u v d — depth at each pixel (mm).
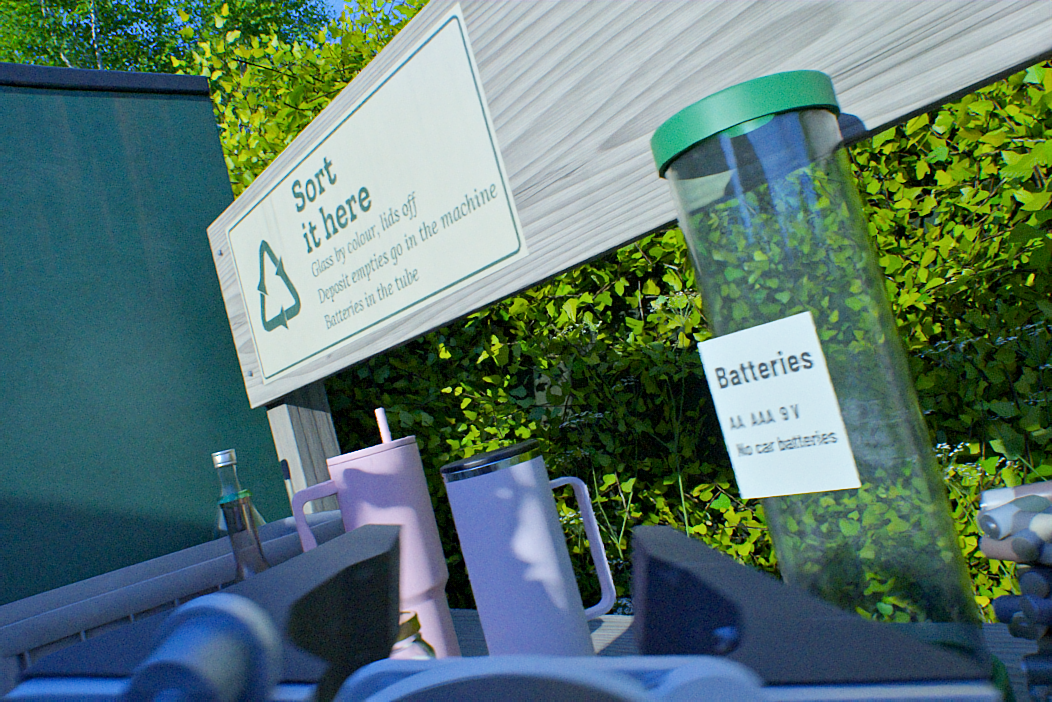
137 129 1299
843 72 470
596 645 737
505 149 697
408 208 818
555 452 1631
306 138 948
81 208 1214
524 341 1855
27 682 106
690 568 159
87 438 1149
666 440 1868
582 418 1681
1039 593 342
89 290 1196
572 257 658
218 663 95
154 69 10459
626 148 599
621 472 1687
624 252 1643
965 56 420
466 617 975
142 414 1207
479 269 749
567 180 648
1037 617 340
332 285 958
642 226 599
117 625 717
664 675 90
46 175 1190
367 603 161
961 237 1508
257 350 1147
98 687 105
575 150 637
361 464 720
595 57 607
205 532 1228
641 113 584
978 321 1223
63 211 1195
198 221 1333
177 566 1016
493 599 568
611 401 1836
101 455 1156
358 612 159
